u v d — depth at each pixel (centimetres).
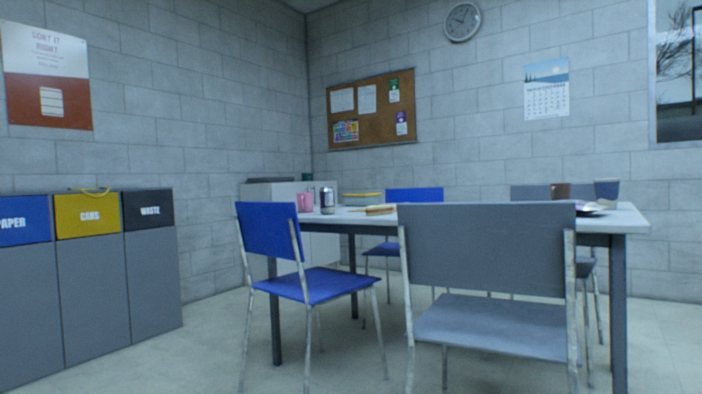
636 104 247.2
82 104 227.9
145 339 219.6
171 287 232.4
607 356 175.4
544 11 273.8
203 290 295.4
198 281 291.8
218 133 308.6
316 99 398.2
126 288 210.5
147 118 260.6
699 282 235.2
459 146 315.2
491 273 88.0
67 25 222.2
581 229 101.9
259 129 345.4
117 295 206.6
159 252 226.4
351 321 233.5
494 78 296.1
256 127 342.5
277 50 365.8
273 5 362.0
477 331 101.6
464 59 308.3
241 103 328.6
